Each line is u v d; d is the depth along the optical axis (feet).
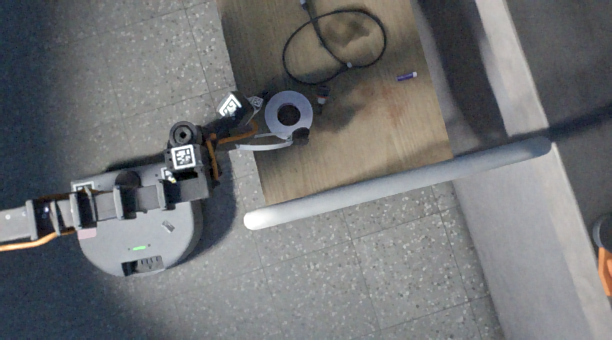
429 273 5.358
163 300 5.321
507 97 3.540
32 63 5.523
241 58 3.528
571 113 2.679
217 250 5.367
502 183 4.096
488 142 4.120
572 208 2.673
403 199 5.421
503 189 4.113
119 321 5.301
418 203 5.418
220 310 5.316
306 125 3.399
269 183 3.457
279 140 3.482
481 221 4.887
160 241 4.851
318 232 5.388
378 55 3.534
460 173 2.012
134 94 5.500
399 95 3.512
